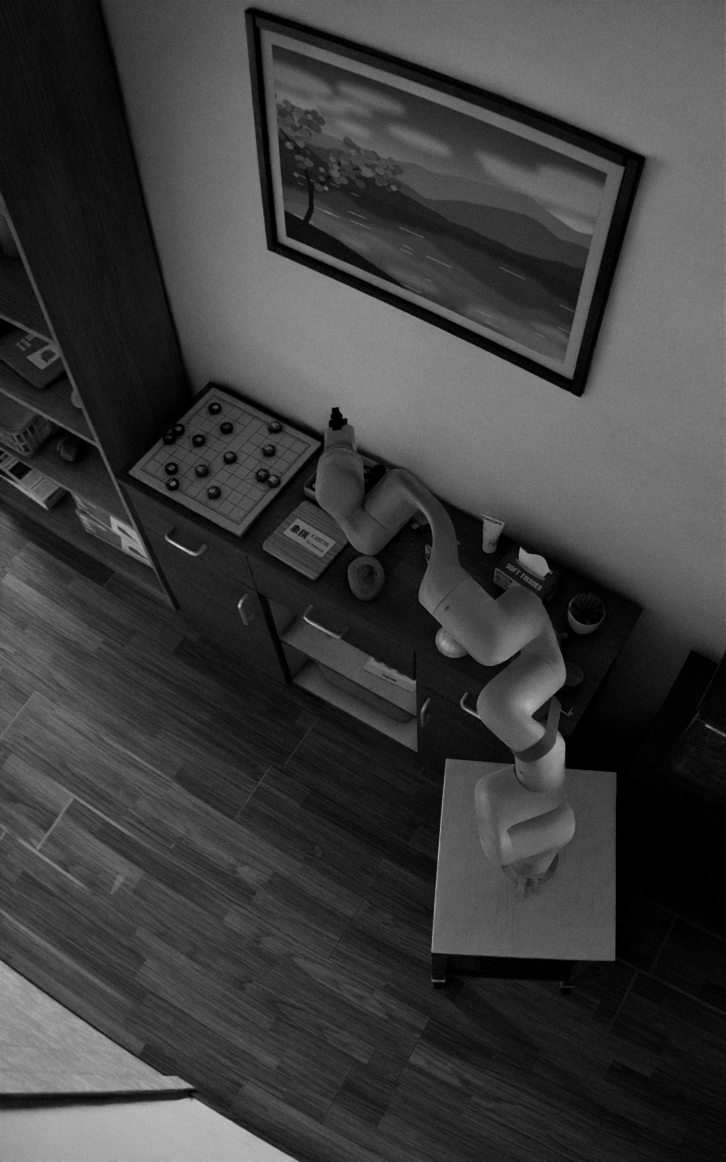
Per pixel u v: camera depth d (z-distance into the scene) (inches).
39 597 94.01
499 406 63.11
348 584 70.40
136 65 47.26
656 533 67.72
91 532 94.68
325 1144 79.56
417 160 46.66
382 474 64.94
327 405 71.94
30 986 75.41
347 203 51.48
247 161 51.60
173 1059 78.92
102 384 65.56
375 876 91.86
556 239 48.03
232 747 93.40
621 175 42.76
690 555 68.14
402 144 46.01
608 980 93.42
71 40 43.26
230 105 47.85
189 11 42.48
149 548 85.63
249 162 51.62
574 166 43.33
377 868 92.26
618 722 97.86
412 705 86.48
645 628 79.62
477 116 42.69
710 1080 91.46
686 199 42.83
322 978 86.19
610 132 41.07
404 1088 83.79
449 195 48.10
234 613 83.95
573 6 35.67
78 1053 62.69
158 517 72.89
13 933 79.04
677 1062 91.48
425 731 86.38
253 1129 76.67
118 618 95.70
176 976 82.29
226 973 83.81
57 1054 57.68
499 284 52.71
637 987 93.84
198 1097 75.61
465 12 37.71
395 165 47.53
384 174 48.41
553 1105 86.66
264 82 45.14
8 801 84.12
